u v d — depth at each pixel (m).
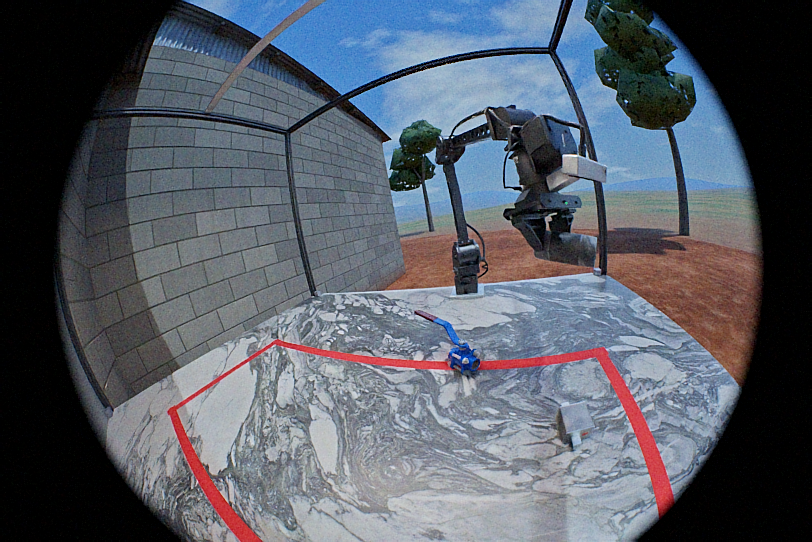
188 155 0.910
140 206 0.588
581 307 0.487
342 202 2.980
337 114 2.836
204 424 0.226
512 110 0.258
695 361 0.106
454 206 0.729
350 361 0.495
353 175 3.276
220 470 0.138
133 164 0.449
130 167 0.431
